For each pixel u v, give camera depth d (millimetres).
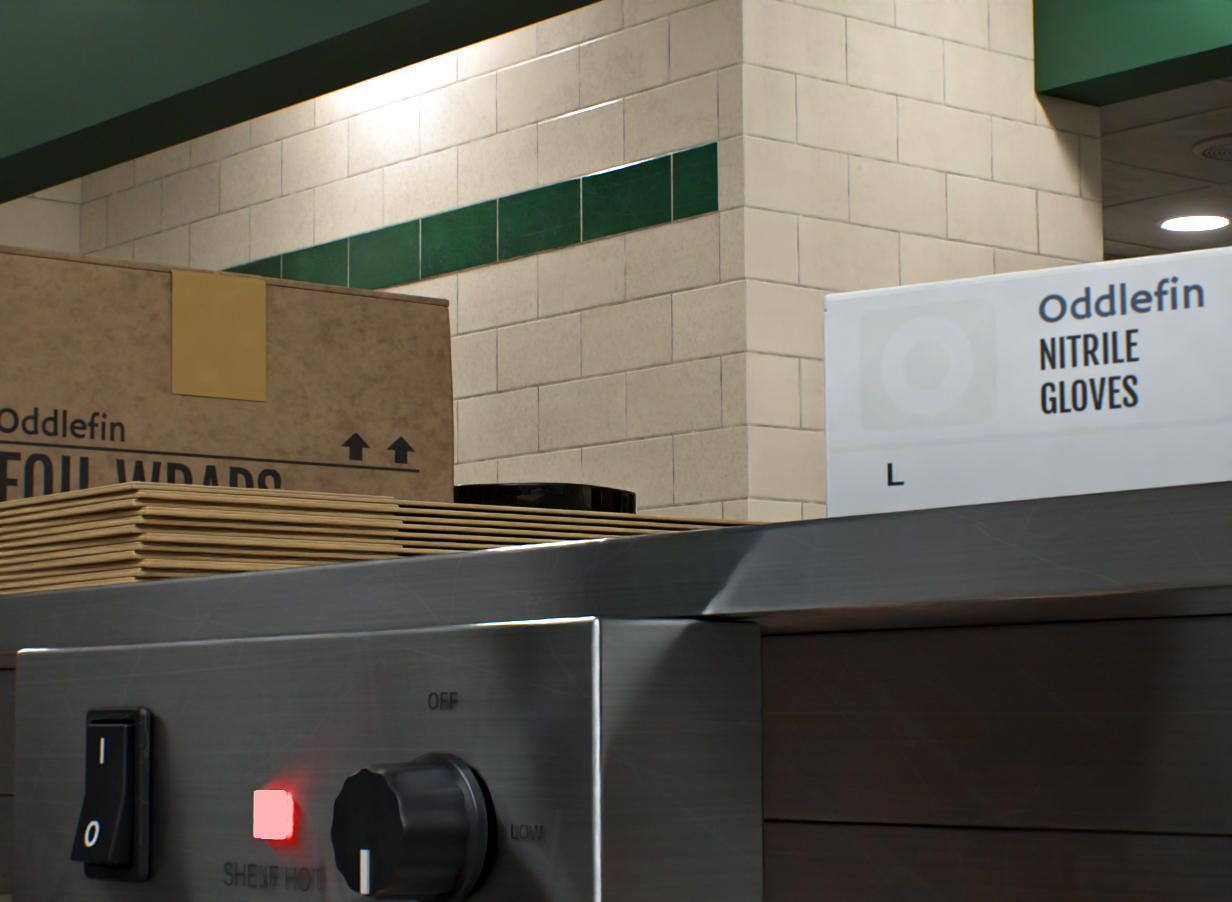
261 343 1168
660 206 3664
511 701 587
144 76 2278
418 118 4135
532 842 578
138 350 1128
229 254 4549
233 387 1156
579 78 3826
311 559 842
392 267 4161
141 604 776
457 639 604
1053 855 618
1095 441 614
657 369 3650
